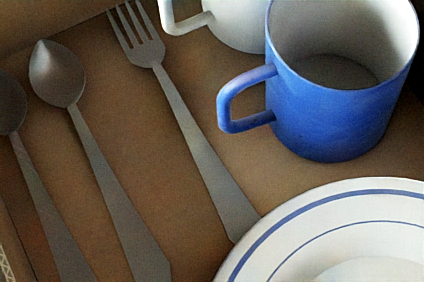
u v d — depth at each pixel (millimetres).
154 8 532
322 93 396
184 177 476
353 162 476
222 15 483
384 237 426
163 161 481
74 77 504
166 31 474
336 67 499
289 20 455
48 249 458
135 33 523
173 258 453
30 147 488
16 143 477
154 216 465
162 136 488
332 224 427
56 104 489
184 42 519
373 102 406
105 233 461
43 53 512
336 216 428
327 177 472
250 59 511
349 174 472
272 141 484
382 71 482
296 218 428
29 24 504
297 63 501
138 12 531
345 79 495
